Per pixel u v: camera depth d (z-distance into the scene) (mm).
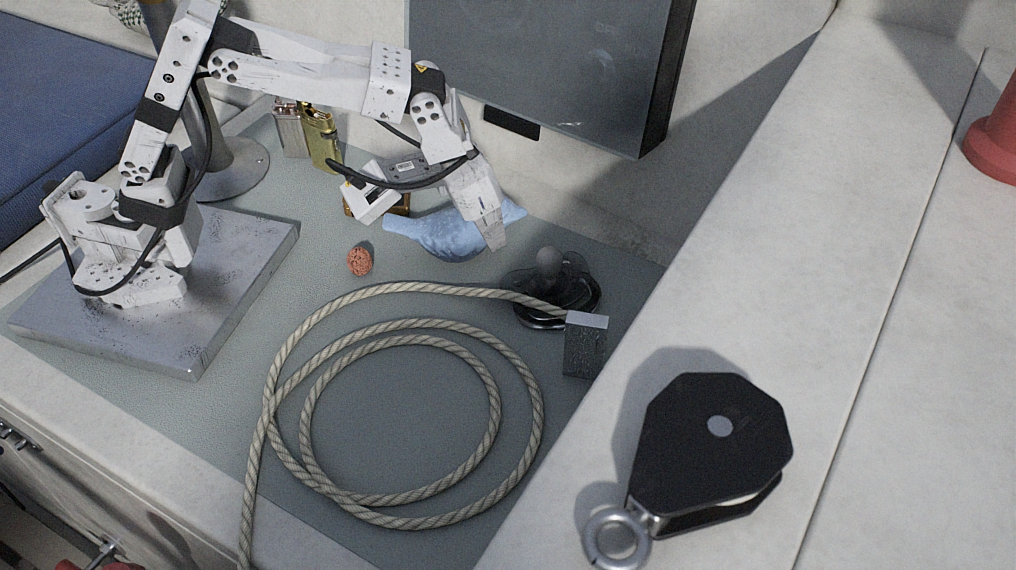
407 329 663
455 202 619
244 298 668
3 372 639
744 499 316
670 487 302
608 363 370
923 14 557
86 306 661
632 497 301
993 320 384
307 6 866
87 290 656
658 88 622
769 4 586
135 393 622
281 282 701
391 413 607
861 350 372
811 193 448
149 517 625
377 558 530
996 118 449
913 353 371
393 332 661
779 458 309
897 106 503
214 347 640
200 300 664
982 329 380
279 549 536
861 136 483
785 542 309
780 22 587
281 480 570
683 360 370
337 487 565
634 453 337
